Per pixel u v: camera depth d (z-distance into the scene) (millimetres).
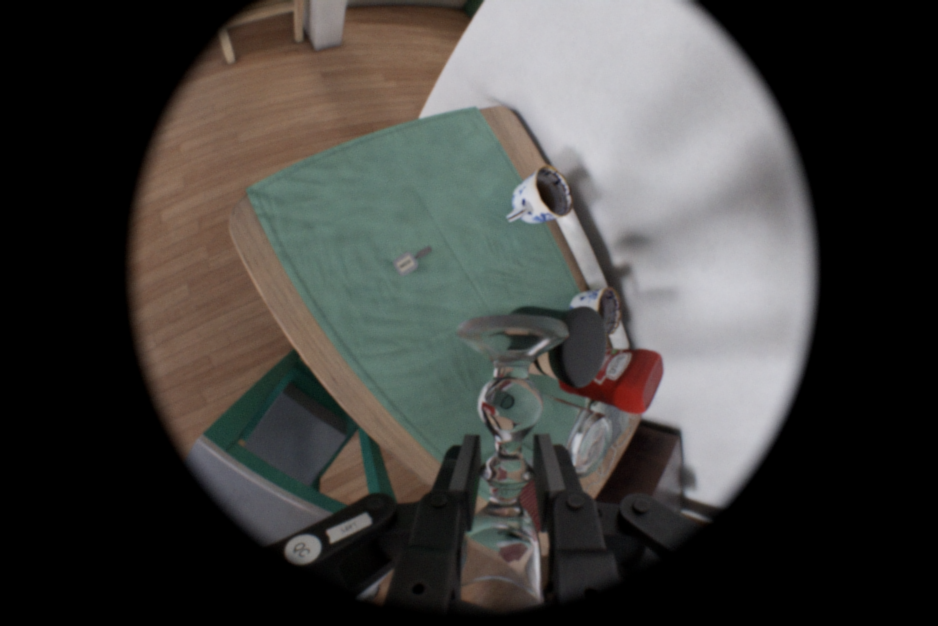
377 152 266
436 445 255
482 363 301
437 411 263
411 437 243
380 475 371
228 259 661
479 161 340
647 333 456
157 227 495
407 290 267
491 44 355
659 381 231
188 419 473
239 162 695
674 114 230
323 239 228
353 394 222
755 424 284
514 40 322
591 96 302
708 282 303
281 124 790
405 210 276
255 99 722
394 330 253
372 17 1044
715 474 419
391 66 1081
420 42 1197
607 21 212
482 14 321
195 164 588
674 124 238
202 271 600
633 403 208
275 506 158
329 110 903
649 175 307
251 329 681
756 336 254
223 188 659
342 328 227
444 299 287
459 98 492
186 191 569
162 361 459
